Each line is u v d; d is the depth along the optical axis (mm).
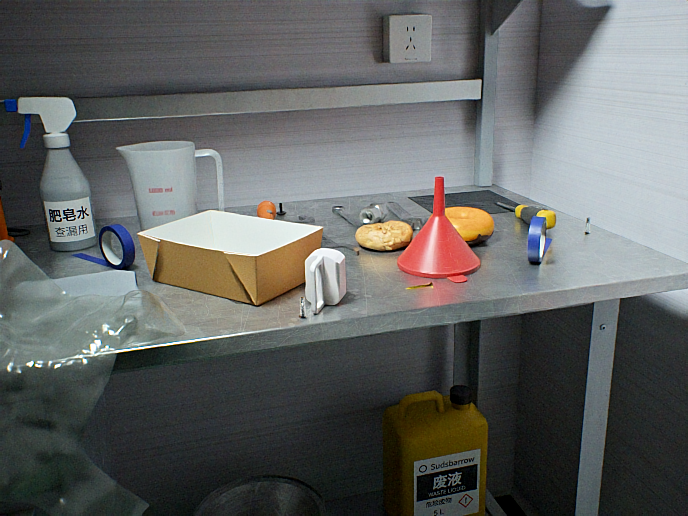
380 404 1537
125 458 1405
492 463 1681
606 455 1312
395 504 1301
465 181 1424
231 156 1274
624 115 1149
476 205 1241
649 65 1079
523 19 1350
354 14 1257
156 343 714
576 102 1275
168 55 1191
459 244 897
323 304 794
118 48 1166
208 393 1411
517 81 1387
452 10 1305
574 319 1363
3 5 1103
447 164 1401
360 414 1531
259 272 783
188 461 1447
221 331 738
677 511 1137
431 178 1401
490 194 1322
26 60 1135
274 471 1514
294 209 1257
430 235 896
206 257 815
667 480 1151
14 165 1178
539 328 1501
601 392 990
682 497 1121
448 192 1354
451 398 1299
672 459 1132
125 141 1215
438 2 1293
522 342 1584
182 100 1185
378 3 1263
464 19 1317
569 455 1442
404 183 1388
